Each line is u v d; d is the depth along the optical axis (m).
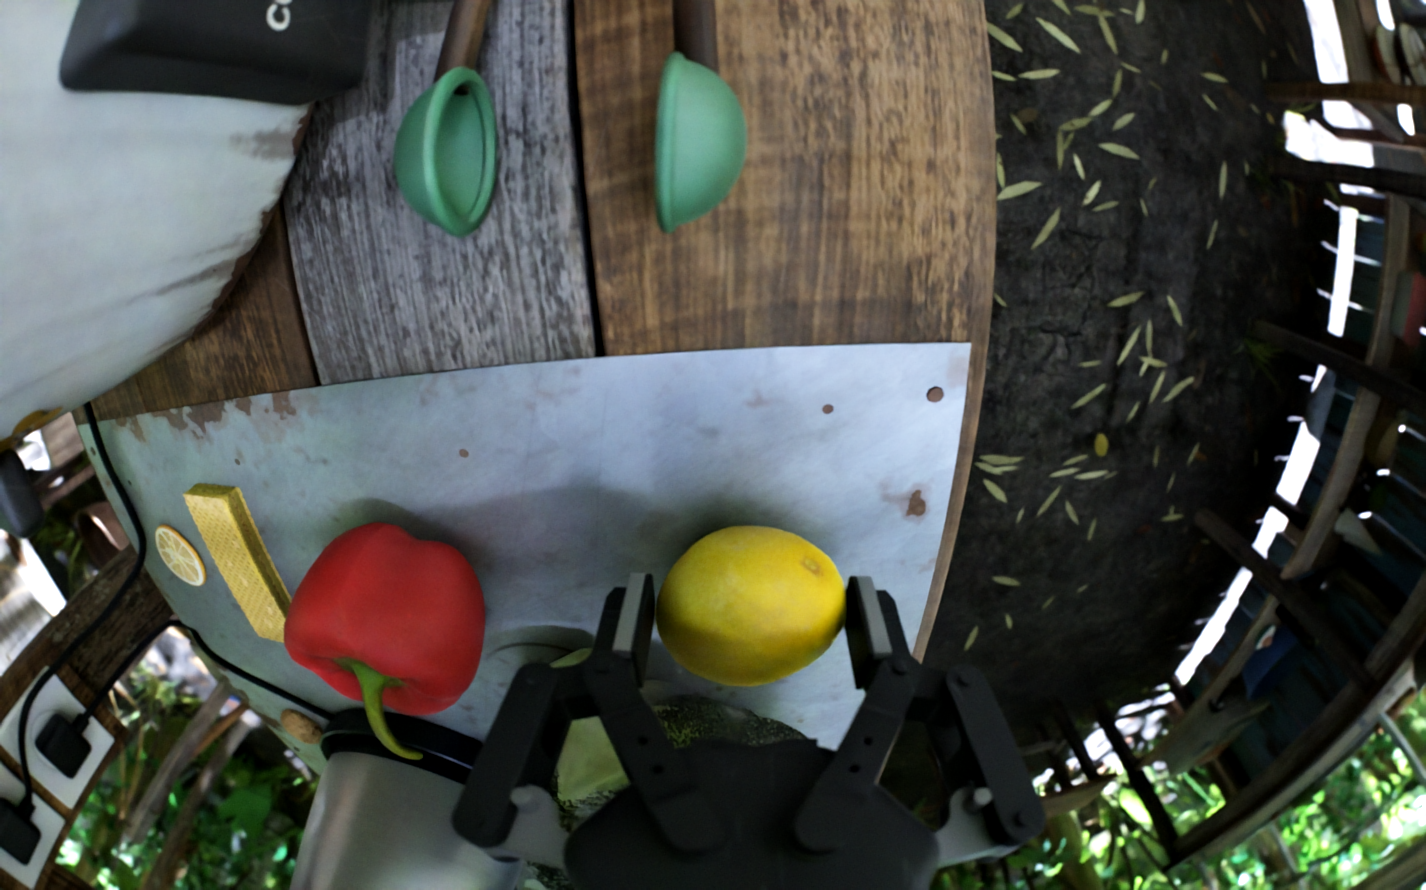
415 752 0.162
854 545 0.209
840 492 0.197
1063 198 0.848
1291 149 0.712
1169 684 1.620
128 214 0.063
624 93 0.136
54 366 0.062
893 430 0.186
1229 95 0.681
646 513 0.200
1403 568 0.624
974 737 0.112
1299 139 0.692
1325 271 0.855
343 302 0.161
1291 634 0.890
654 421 0.183
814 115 0.140
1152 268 0.902
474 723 0.271
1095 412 1.059
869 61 0.131
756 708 0.259
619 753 0.119
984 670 1.458
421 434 0.184
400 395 0.177
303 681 0.265
